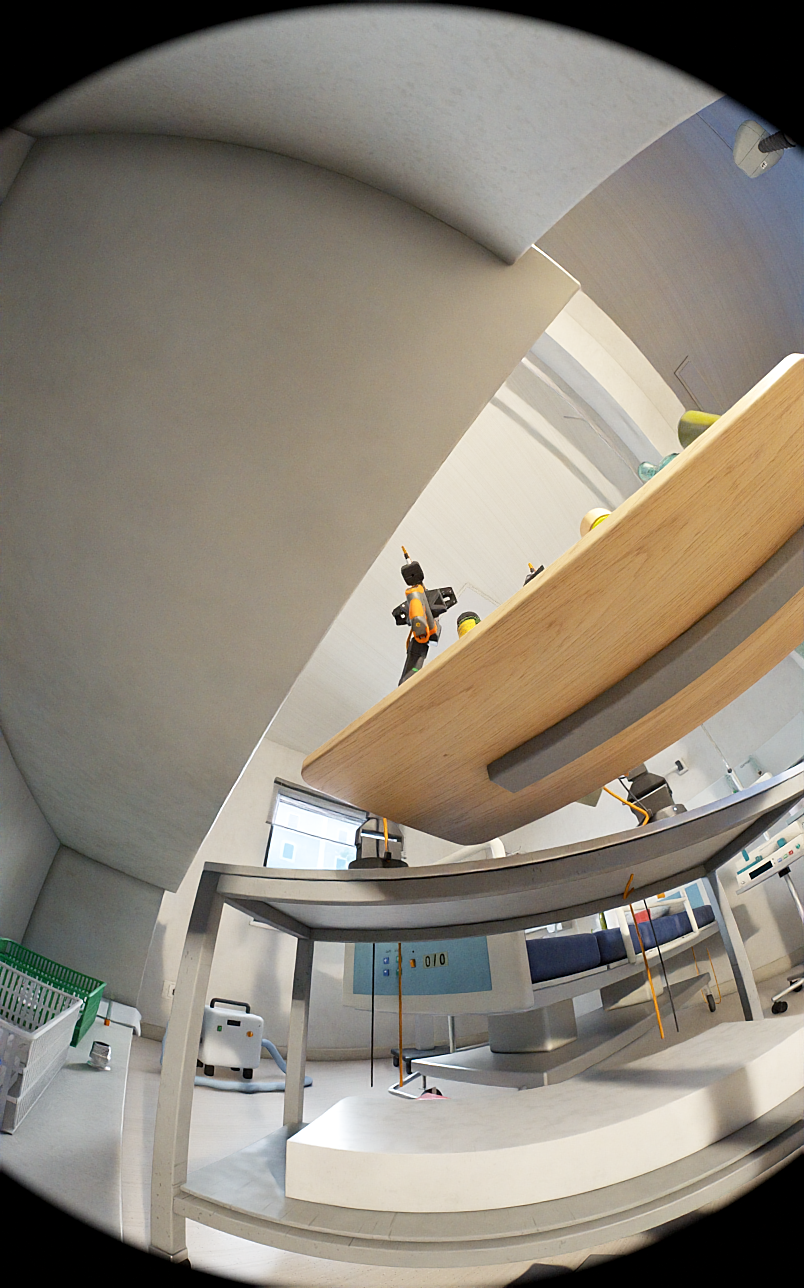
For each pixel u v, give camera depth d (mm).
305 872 448
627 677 350
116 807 652
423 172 90
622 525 251
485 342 197
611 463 1717
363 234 146
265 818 2648
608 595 292
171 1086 187
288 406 227
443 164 79
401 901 408
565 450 1700
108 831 772
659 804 605
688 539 253
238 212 124
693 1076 165
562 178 59
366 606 2344
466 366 210
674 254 845
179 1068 211
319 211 131
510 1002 569
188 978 318
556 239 958
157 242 127
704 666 314
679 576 276
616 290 1087
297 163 101
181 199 106
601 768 467
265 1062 1199
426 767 446
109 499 259
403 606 780
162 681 398
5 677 403
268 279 164
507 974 627
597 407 1474
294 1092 385
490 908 584
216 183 103
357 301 180
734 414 182
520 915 666
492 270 161
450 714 384
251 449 246
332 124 60
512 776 421
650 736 426
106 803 646
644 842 389
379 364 210
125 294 150
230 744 471
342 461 256
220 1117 455
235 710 426
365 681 2748
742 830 500
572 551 279
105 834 794
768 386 154
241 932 1893
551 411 1573
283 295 173
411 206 130
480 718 389
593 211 799
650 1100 158
